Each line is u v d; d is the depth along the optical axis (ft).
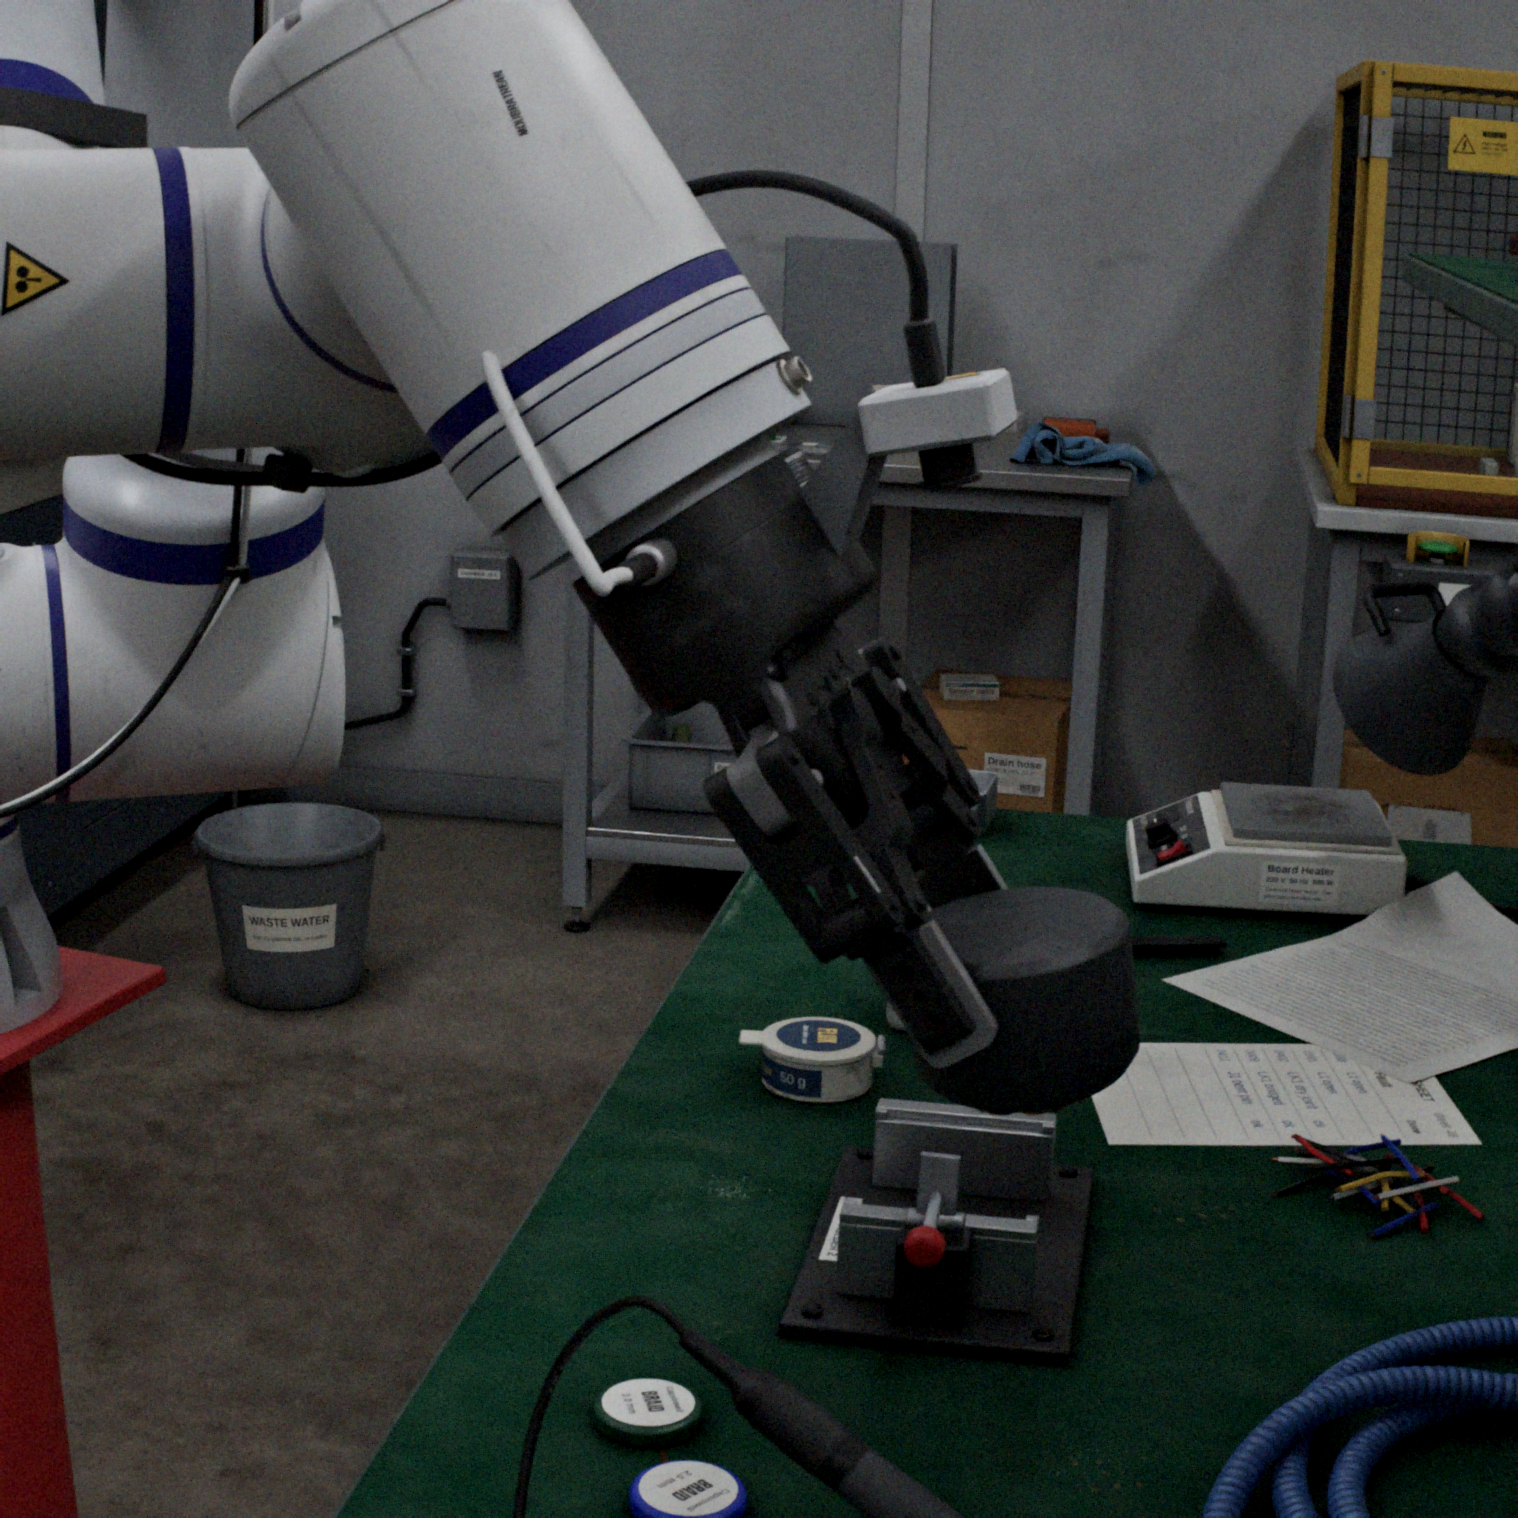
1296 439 13.123
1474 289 4.119
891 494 11.670
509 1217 9.230
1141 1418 3.175
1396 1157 3.867
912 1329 3.364
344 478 2.597
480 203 1.979
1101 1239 3.719
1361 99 10.325
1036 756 12.367
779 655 2.092
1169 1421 3.167
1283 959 5.036
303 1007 11.300
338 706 4.540
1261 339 13.014
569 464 2.014
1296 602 13.361
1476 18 12.324
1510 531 10.558
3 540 10.727
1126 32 12.703
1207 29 12.617
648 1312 3.445
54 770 4.404
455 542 14.171
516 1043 11.018
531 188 1.984
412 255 2.002
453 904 12.956
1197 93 12.721
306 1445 7.493
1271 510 13.253
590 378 1.996
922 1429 3.140
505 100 1.982
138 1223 9.001
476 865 13.653
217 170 2.324
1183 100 12.746
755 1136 4.080
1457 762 4.856
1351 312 10.564
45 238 2.220
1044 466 11.671
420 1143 9.879
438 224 1.986
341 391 2.345
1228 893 5.296
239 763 4.544
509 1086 10.516
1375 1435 3.032
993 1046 2.119
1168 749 13.718
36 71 2.434
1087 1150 4.056
